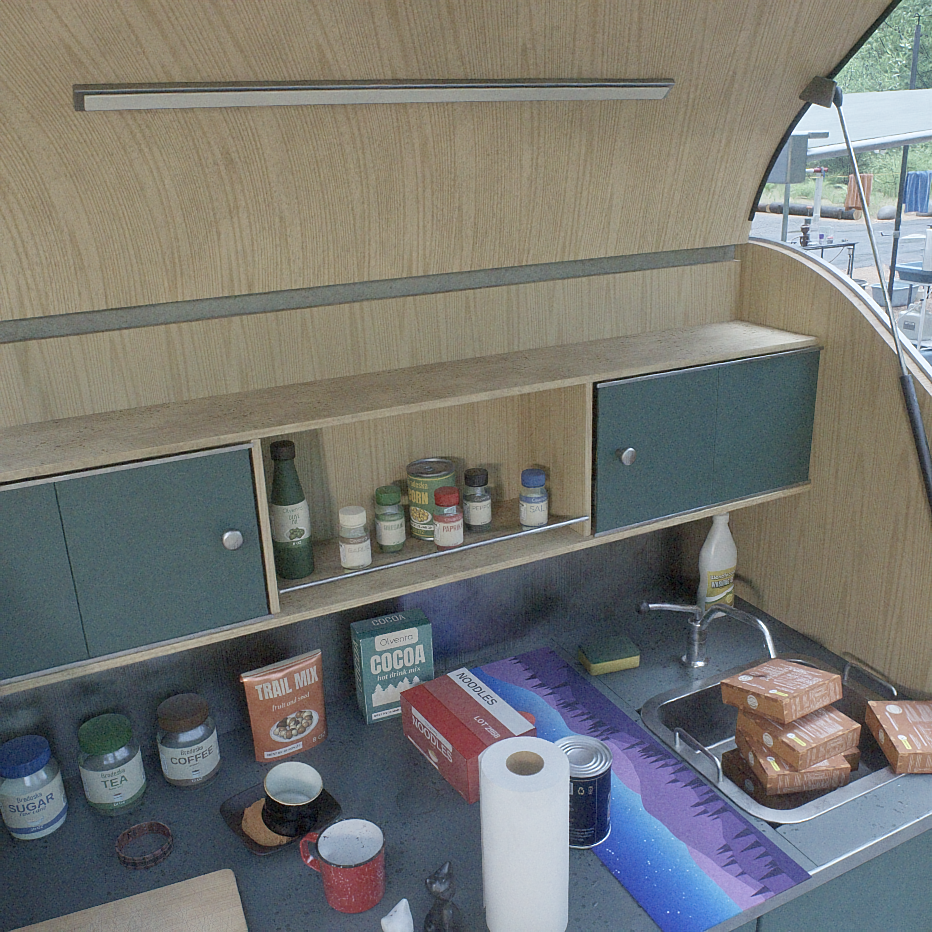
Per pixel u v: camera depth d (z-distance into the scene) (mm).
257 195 1199
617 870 1173
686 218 1560
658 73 1276
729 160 1512
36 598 1083
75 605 1107
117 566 1116
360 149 1208
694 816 1261
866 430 1495
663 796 1302
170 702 1350
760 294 1655
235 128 1106
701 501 1524
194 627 1185
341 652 1538
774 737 1377
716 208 1577
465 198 1344
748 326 1653
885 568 1509
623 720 1476
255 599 1212
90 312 1231
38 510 1055
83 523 1083
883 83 25358
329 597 1280
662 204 1518
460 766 1299
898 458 1447
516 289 1490
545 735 1446
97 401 1249
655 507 1482
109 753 1330
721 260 1686
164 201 1150
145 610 1148
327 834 1156
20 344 1185
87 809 1316
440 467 1448
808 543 1658
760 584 1795
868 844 1201
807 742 1353
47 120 1001
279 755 1410
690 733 1559
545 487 1529
